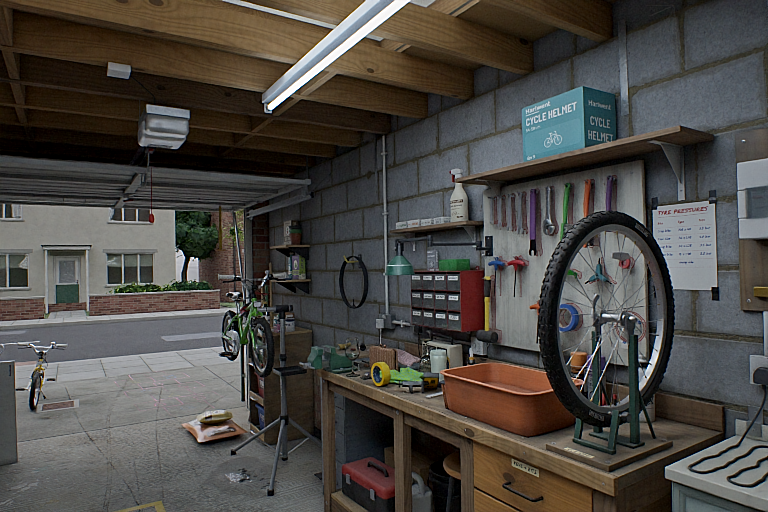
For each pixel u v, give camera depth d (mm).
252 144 3638
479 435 1702
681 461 1374
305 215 4449
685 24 1700
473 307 2501
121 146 3539
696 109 1675
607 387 1944
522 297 2286
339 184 3891
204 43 1929
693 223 1686
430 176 2920
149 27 1804
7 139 3505
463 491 1810
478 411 1774
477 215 2590
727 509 1235
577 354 1968
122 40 2115
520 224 2249
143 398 5684
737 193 1562
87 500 3147
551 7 1767
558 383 1354
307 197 3848
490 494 1692
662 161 1776
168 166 4454
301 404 4273
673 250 1744
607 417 1453
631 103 1872
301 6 1690
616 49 1920
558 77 2152
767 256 1494
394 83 2404
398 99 2869
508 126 2401
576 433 1500
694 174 1684
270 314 4617
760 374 1467
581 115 1819
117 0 1749
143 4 1794
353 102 2711
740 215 1472
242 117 3197
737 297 1576
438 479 2406
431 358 2382
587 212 1954
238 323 3702
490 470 1690
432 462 2659
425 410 1959
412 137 3068
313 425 4327
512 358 2393
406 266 2531
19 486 3354
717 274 1626
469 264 2564
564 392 1361
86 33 2043
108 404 5443
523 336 2283
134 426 4659
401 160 3171
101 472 3591
